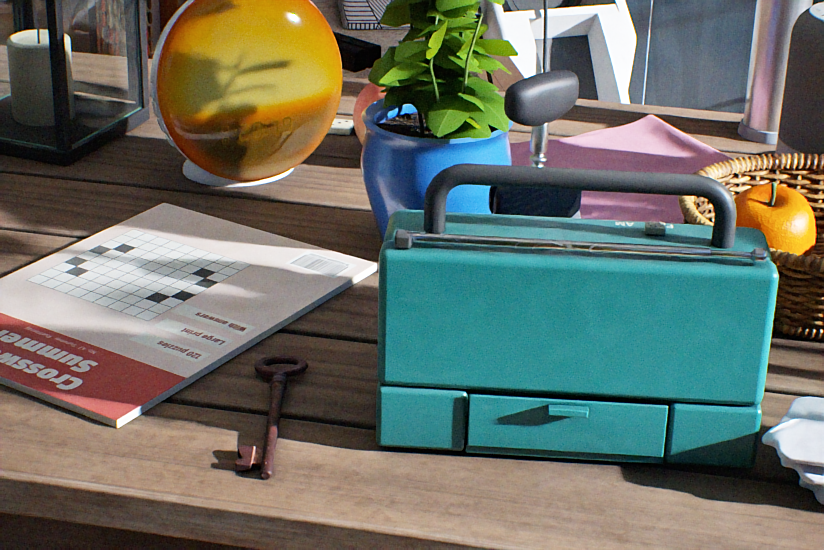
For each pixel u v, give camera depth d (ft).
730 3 9.125
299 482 3.114
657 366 3.092
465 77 3.838
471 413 3.156
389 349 3.116
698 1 9.158
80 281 3.865
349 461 3.189
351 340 3.697
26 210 4.307
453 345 3.103
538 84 3.493
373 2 14.543
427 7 3.921
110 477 3.111
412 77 3.836
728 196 3.047
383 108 4.103
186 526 3.067
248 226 4.251
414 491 3.096
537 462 3.206
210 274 3.922
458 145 3.867
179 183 4.512
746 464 3.169
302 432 3.287
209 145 4.355
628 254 3.022
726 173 4.128
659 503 3.082
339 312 3.796
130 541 3.329
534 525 3.001
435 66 3.961
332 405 3.394
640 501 3.087
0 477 3.114
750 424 3.131
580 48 5.832
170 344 3.580
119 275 3.902
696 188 3.038
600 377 3.110
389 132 3.895
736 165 4.143
